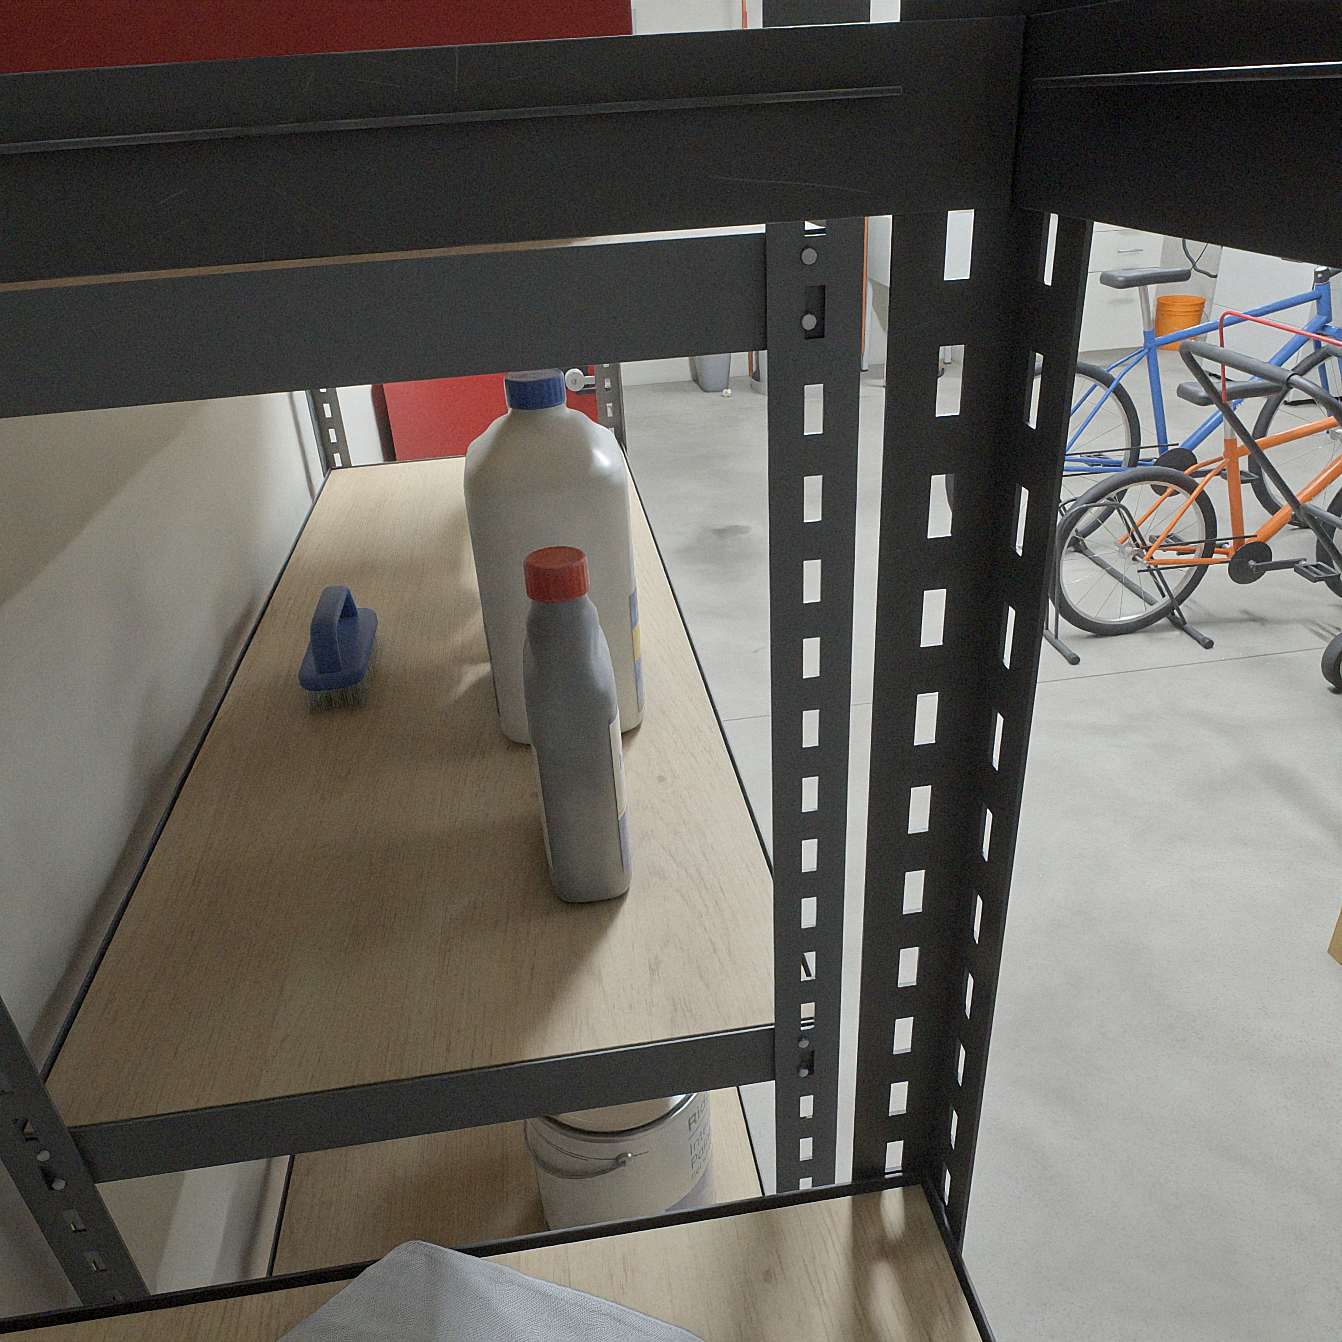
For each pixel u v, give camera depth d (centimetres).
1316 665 286.1
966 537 32.9
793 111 26.1
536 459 79.1
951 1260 44.4
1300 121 17.5
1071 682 285.2
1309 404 505.3
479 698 95.8
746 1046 60.4
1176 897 208.9
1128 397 336.7
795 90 25.9
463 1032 61.2
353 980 65.3
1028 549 30.6
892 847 38.4
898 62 26.0
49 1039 66.3
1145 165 21.9
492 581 80.9
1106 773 247.3
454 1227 95.7
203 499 108.7
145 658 88.9
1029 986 190.6
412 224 26.1
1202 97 19.9
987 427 31.3
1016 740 33.0
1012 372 30.3
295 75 24.3
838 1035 60.4
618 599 82.9
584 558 64.1
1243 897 207.8
